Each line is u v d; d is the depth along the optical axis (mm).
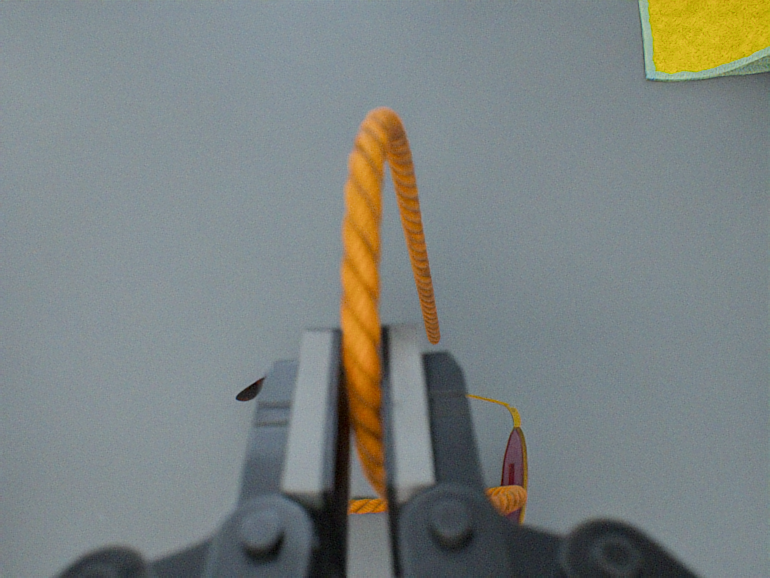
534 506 298
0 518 324
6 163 402
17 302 367
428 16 405
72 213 384
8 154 405
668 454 300
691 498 292
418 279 242
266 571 74
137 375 343
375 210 110
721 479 294
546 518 296
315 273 352
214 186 379
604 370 317
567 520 295
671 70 369
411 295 342
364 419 115
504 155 365
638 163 354
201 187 380
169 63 416
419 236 208
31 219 386
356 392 111
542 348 324
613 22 388
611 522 77
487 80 384
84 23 436
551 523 295
